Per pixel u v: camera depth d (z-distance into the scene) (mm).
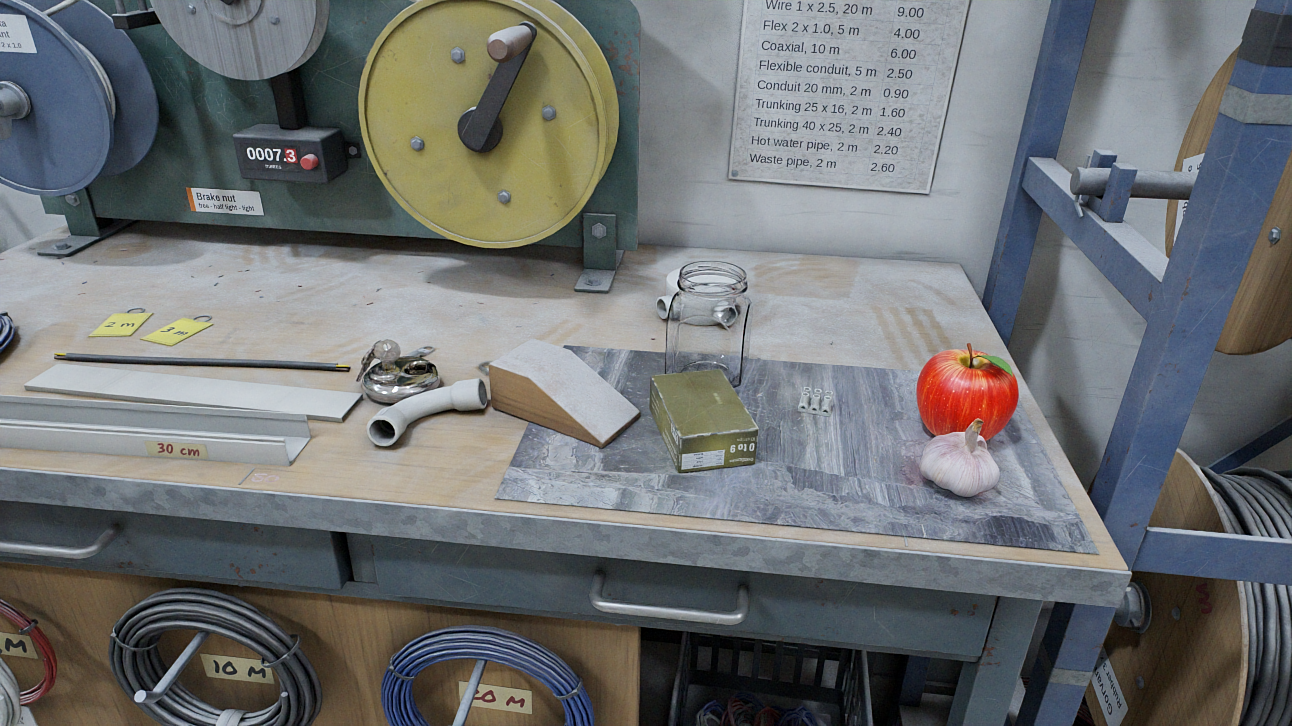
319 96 979
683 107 1044
